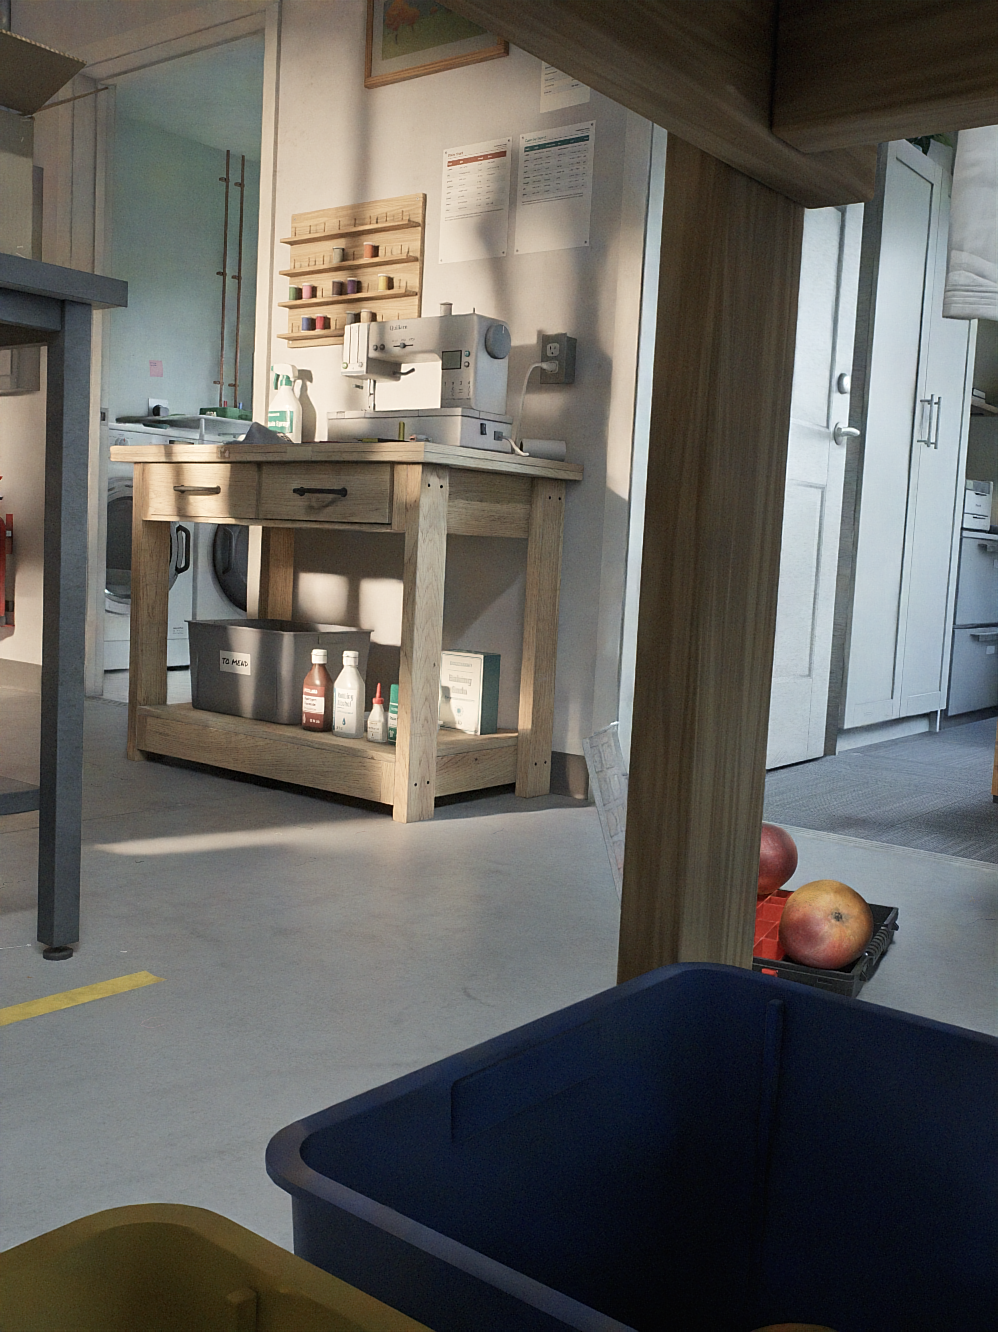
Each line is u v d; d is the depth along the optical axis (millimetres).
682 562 655
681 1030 631
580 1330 336
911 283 3991
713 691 669
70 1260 363
